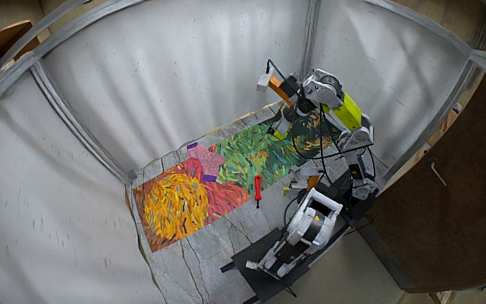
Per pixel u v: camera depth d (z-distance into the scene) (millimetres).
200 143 892
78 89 391
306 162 800
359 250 1139
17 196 127
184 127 821
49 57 250
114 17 325
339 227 605
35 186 191
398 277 842
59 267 160
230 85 795
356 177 520
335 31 656
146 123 669
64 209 271
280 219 647
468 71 197
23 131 178
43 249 142
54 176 270
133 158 736
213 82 731
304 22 723
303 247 272
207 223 645
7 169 113
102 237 384
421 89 435
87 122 490
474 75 842
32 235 129
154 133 731
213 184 749
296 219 299
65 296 124
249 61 756
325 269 1090
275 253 387
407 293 770
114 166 643
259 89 428
